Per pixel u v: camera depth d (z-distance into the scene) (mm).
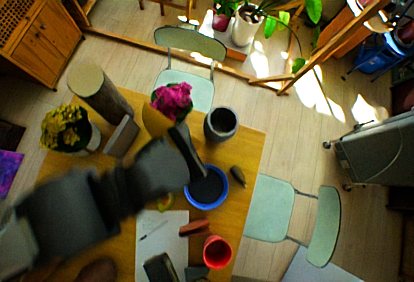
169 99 542
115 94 543
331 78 1833
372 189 1648
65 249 134
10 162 1231
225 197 695
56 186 146
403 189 1521
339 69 1874
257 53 1768
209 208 690
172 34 832
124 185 153
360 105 1818
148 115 364
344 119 1754
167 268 575
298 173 1581
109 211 179
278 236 997
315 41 1234
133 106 753
